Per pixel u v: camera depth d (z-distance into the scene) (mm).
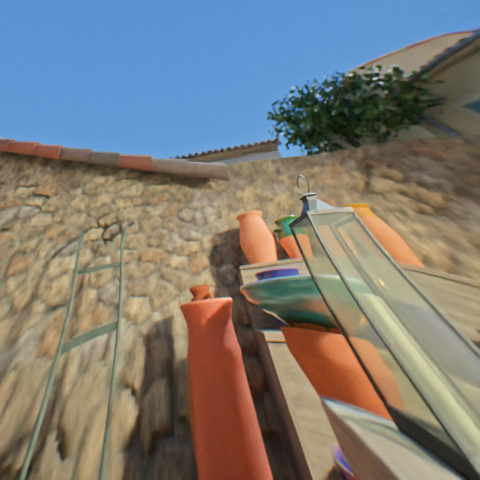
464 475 533
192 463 1567
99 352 1759
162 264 1976
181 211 2216
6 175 2714
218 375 856
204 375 865
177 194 2312
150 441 1605
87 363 1750
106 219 2251
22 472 1476
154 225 2162
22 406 1757
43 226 2301
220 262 1923
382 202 2063
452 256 1909
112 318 1831
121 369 1712
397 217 1998
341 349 747
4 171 2753
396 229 1956
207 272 1890
